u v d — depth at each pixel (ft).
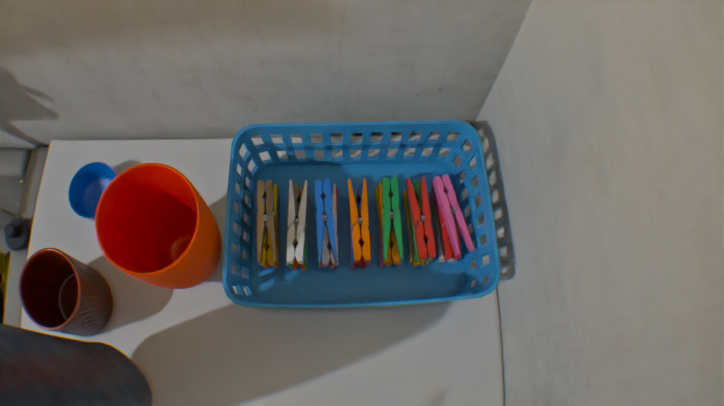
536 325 0.958
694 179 0.461
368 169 1.448
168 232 1.267
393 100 1.403
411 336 1.191
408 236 1.302
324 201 1.255
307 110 1.443
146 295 1.231
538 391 0.877
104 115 1.425
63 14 0.974
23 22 0.973
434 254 1.177
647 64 0.575
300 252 1.180
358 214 1.320
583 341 0.722
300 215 1.233
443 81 1.317
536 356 0.928
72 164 1.450
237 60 1.203
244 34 1.110
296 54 1.191
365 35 1.131
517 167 1.155
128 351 1.131
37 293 1.065
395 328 1.204
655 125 0.561
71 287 1.204
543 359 0.887
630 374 0.536
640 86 0.600
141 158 1.470
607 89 0.705
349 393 1.103
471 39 1.146
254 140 1.512
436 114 1.485
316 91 1.349
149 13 1.014
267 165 1.439
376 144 1.365
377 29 1.111
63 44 1.077
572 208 0.839
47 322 1.003
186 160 1.470
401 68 1.258
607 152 0.709
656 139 0.559
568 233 0.849
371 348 1.174
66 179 1.419
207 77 1.265
